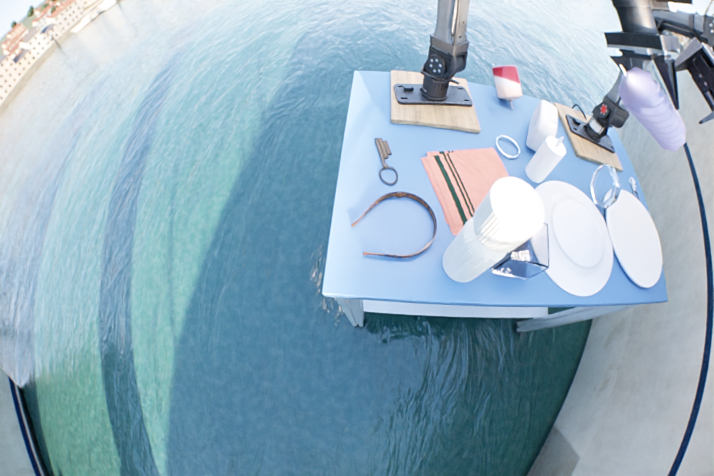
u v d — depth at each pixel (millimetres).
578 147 501
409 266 445
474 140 530
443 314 1030
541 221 238
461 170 498
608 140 499
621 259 395
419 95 555
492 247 284
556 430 894
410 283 435
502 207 246
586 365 960
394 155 524
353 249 461
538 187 476
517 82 505
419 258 448
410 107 554
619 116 381
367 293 434
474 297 418
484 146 523
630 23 103
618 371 608
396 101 563
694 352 241
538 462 862
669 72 99
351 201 493
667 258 506
